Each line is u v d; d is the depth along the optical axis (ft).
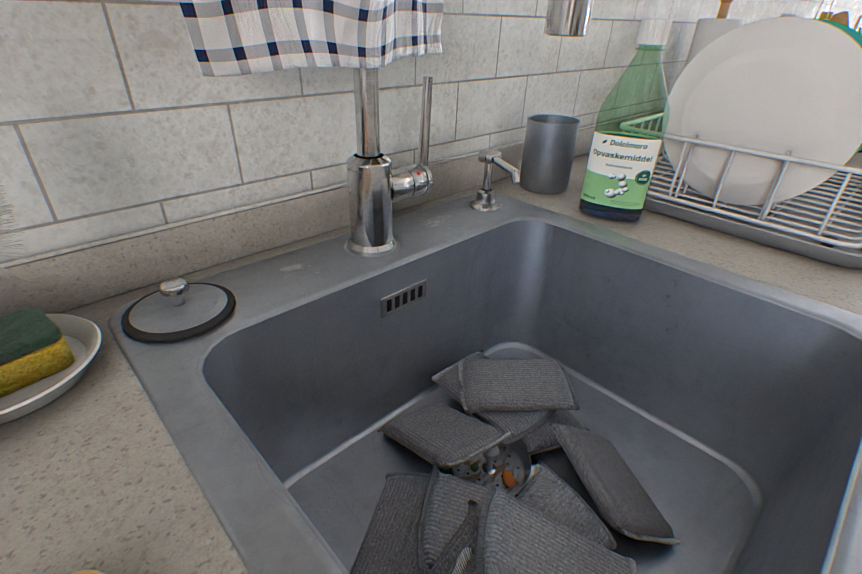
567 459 1.631
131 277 1.333
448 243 1.694
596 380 1.956
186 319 1.181
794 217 1.849
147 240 1.323
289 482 1.514
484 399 1.650
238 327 1.215
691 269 1.566
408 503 1.367
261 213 1.534
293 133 1.513
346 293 1.422
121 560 0.697
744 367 1.515
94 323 1.211
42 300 1.205
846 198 2.071
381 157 1.458
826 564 0.724
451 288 1.784
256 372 1.293
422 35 1.474
